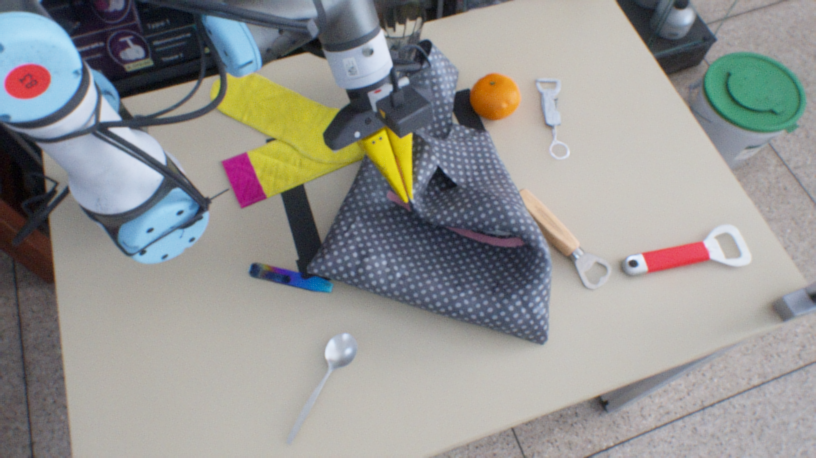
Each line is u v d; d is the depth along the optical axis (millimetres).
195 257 779
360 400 702
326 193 823
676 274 775
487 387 710
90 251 782
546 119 874
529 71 921
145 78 1159
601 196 825
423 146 763
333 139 653
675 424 1382
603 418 1386
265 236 794
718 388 1419
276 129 866
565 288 765
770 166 1693
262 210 811
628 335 739
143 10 1124
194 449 676
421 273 733
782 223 1613
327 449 678
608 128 875
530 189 829
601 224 806
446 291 718
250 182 827
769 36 1907
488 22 964
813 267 1558
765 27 1923
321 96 896
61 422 1371
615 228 804
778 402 1406
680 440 1366
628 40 950
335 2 568
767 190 1658
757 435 1373
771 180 1672
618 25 964
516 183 833
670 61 1756
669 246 793
